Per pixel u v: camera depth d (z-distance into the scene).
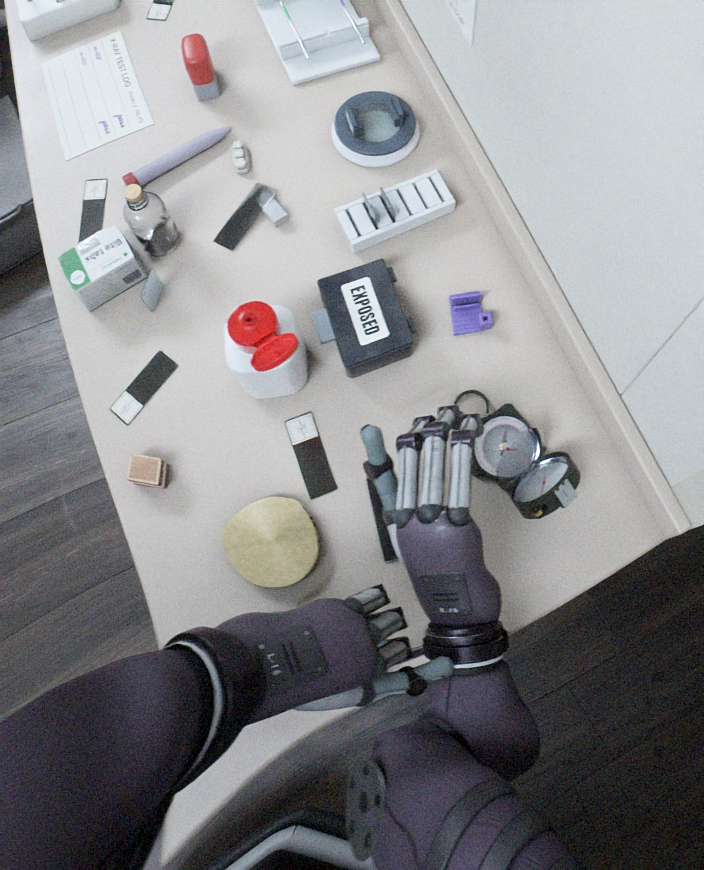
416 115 0.875
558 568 0.658
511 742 0.500
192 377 0.669
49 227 0.702
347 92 0.870
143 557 0.573
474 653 0.518
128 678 0.330
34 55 0.796
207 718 0.348
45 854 0.294
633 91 0.491
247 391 0.659
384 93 0.854
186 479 0.620
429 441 0.570
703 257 0.486
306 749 1.140
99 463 1.297
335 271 0.756
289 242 0.761
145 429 0.632
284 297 0.730
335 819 1.042
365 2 0.947
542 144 0.663
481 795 0.421
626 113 0.509
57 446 1.289
